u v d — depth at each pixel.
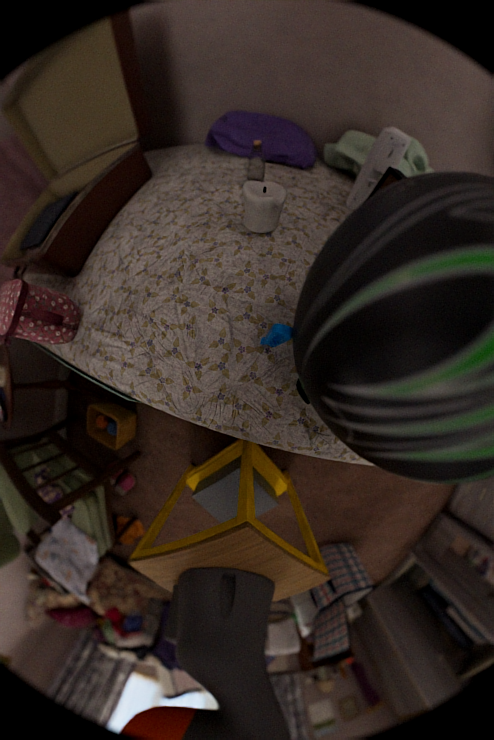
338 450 0.231
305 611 0.410
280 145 0.196
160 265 0.230
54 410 0.658
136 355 0.226
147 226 0.231
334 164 0.221
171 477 0.771
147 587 0.579
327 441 0.229
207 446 0.778
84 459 0.496
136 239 0.230
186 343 0.230
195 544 0.205
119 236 0.229
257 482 0.537
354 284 0.055
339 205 0.238
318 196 0.237
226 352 0.231
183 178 0.234
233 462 0.606
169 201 0.234
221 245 0.232
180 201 0.234
